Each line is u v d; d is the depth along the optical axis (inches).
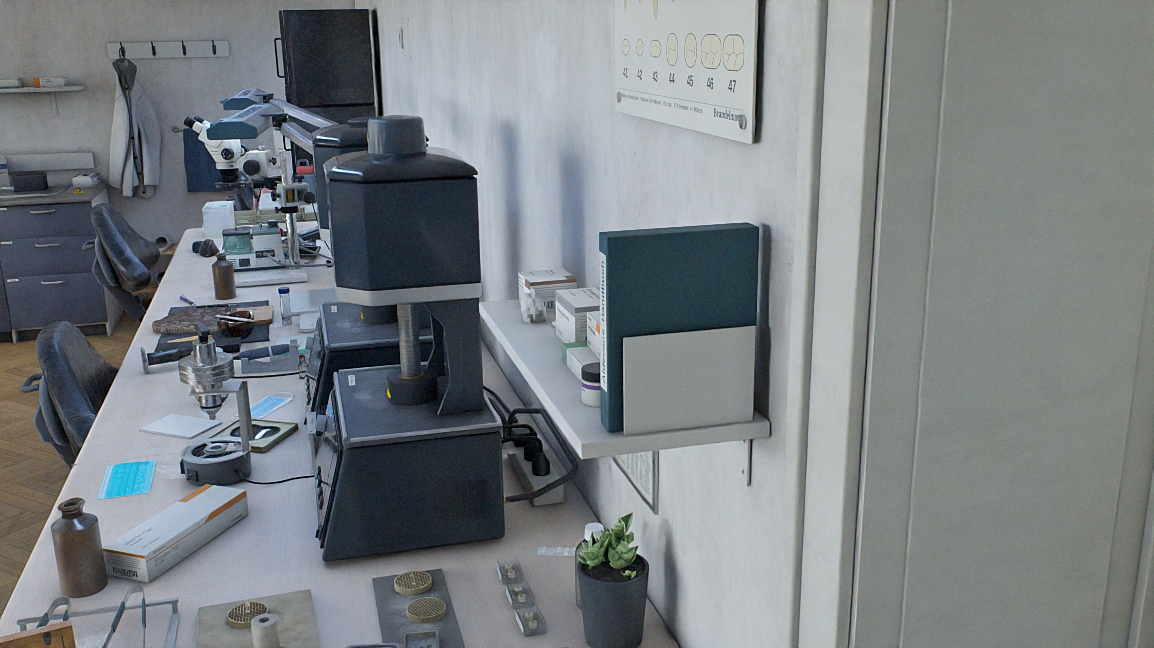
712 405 45.91
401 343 75.38
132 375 111.31
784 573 44.15
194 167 276.42
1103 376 40.58
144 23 268.38
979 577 41.59
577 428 46.13
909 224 36.80
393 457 69.83
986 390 39.34
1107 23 36.61
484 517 72.67
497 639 62.36
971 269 37.79
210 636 62.15
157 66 271.74
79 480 85.45
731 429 46.17
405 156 69.85
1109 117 37.62
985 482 40.45
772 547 47.74
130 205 278.75
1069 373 40.13
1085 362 40.19
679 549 60.39
